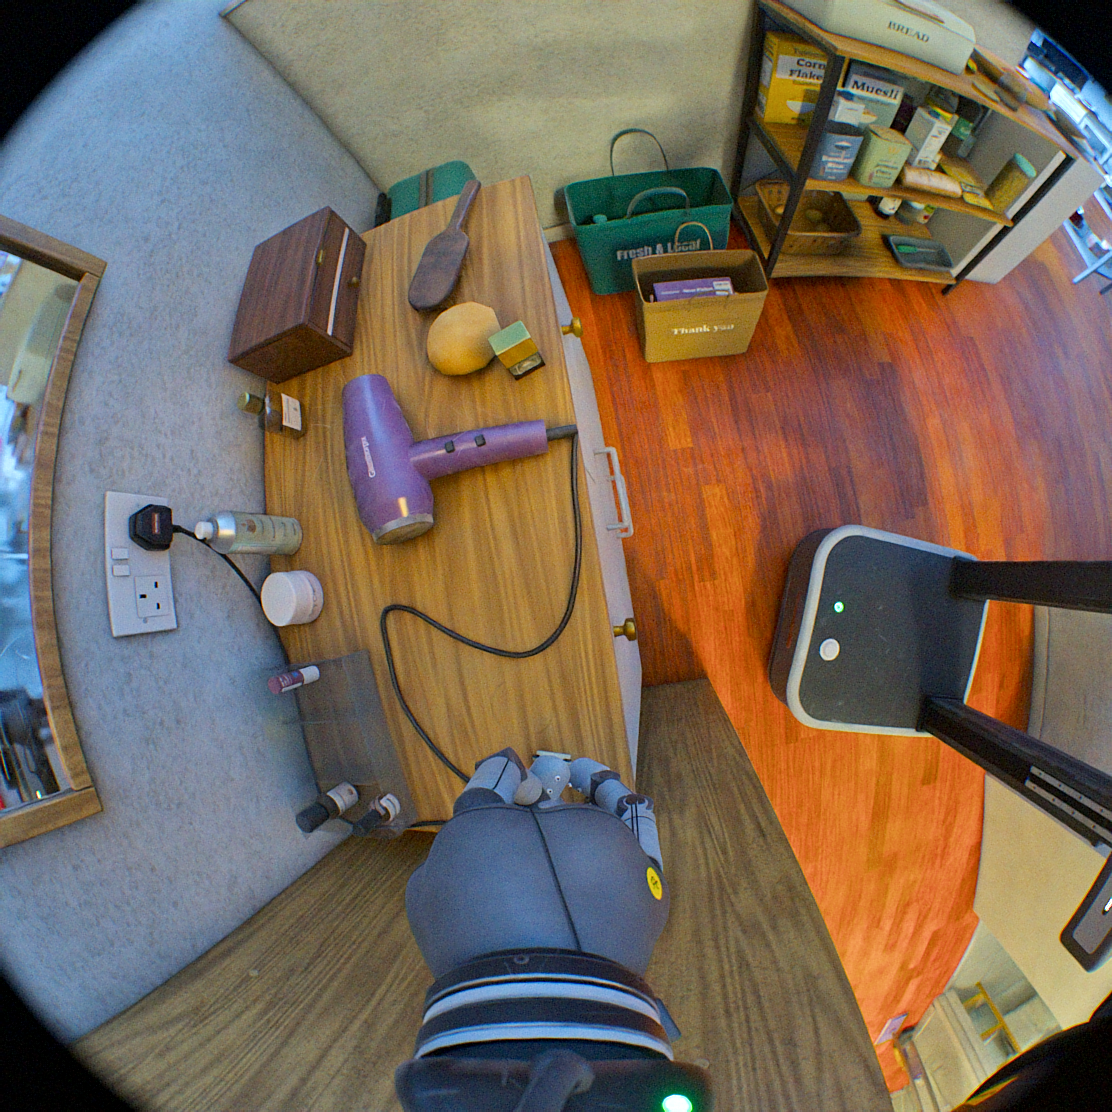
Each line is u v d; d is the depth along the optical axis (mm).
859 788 1071
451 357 411
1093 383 846
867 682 854
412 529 409
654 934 96
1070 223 621
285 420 446
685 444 1174
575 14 388
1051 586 474
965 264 897
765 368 1135
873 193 618
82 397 223
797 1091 91
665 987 233
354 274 464
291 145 473
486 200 455
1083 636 702
